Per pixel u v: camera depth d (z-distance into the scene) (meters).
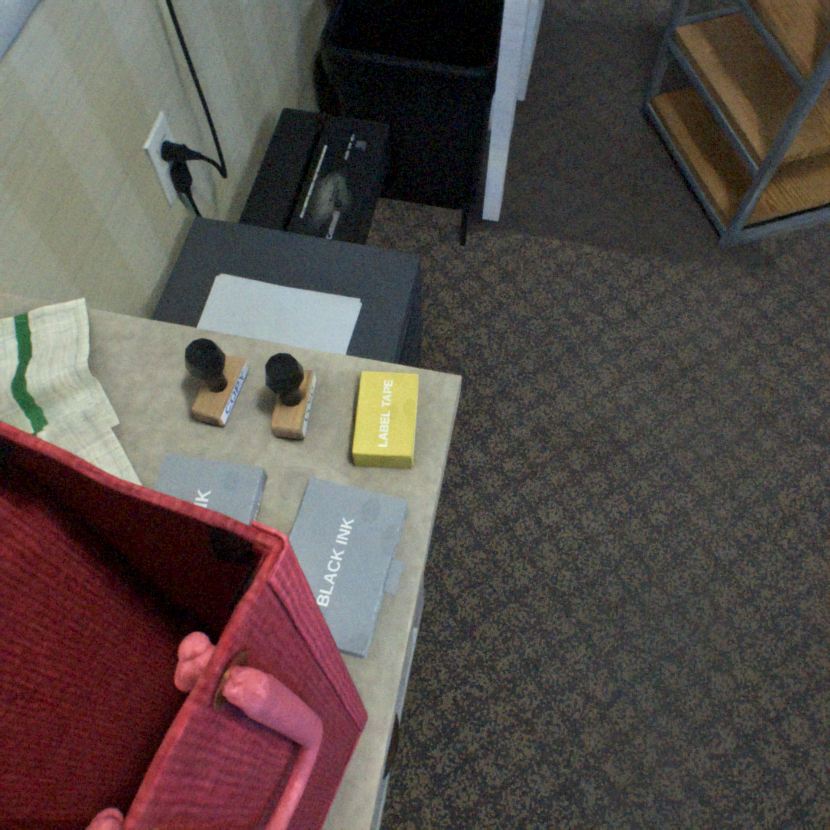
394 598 0.529
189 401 0.598
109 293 0.997
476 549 1.464
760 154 1.589
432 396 0.601
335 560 0.523
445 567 1.448
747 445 1.569
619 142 1.950
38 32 0.779
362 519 0.537
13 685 0.273
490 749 1.308
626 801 1.275
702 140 1.867
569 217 1.839
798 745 1.317
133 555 0.304
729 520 1.496
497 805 1.270
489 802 1.272
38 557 0.257
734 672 1.369
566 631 1.397
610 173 1.903
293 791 0.283
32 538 0.251
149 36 0.988
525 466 1.543
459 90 1.491
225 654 0.173
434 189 1.791
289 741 0.279
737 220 1.709
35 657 0.280
